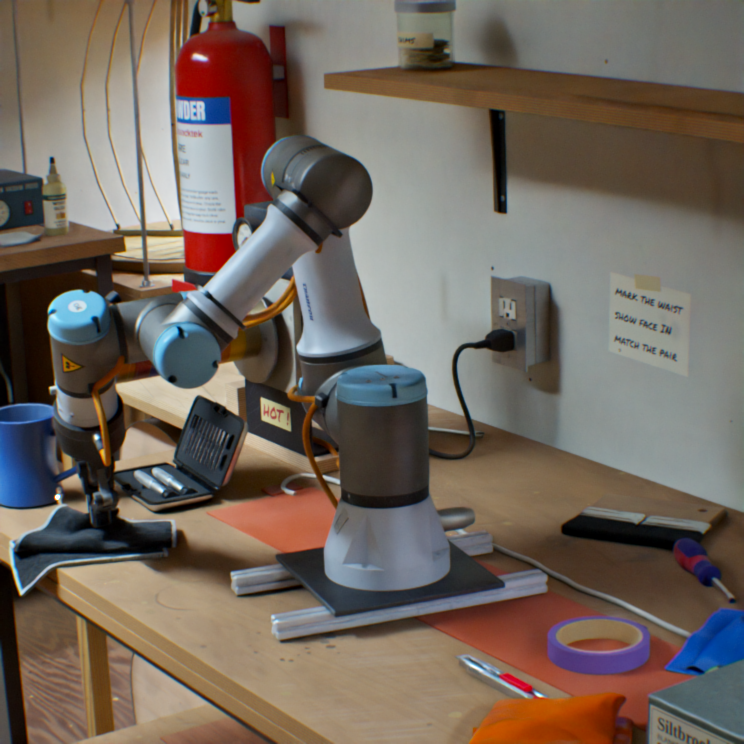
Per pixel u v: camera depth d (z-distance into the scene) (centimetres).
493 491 224.0
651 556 200.0
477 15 238.9
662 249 218.3
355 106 265.9
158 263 437.5
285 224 180.6
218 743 241.1
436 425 251.7
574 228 230.9
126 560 205.4
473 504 219.6
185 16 440.1
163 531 210.4
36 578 204.0
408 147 257.0
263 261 181.1
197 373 179.8
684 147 211.9
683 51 209.0
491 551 203.0
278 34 278.4
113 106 484.2
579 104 195.5
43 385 474.7
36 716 372.7
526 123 234.9
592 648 176.9
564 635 177.4
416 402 184.6
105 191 488.1
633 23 215.0
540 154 233.7
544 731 153.3
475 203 246.8
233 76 268.5
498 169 240.6
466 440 244.5
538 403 243.4
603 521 208.6
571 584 192.5
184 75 270.6
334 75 232.9
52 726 368.0
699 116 182.6
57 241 411.1
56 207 416.0
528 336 236.6
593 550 203.1
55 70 472.8
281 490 225.7
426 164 254.2
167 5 486.6
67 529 209.5
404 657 177.1
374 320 271.8
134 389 278.4
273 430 239.3
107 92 462.5
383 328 270.3
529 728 154.1
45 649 406.3
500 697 167.5
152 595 195.0
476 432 246.0
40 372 474.8
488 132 241.6
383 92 224.7
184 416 266.4
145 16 483.8
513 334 237.1
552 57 228.2
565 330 236.0
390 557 185.8
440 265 255.8
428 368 262.7
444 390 260.4
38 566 205.2
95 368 190.3
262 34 283.1
